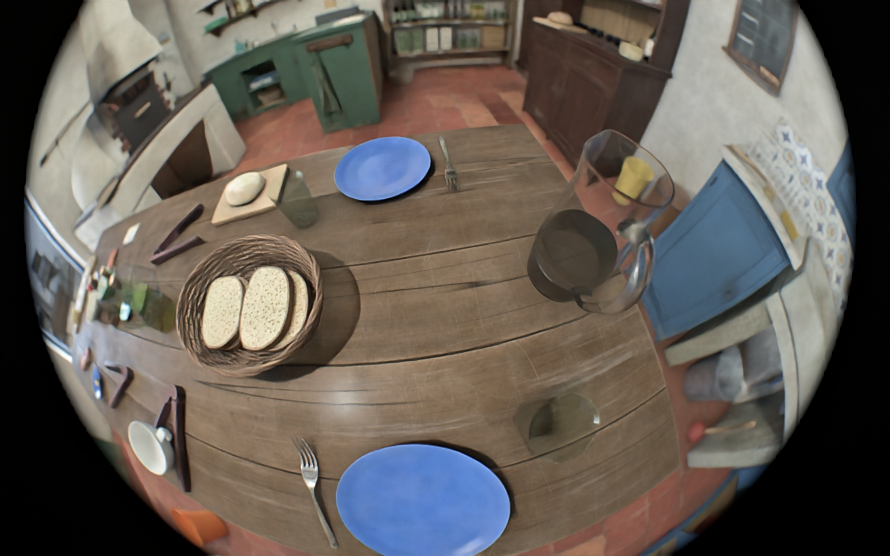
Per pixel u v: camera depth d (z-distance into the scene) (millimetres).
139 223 448
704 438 351
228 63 1891
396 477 171
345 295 332
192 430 149
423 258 368
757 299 345
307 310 296
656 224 1052
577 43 1137
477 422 221
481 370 263
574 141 1488
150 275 328
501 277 343
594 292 315
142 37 469
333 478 164
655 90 980
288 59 2158
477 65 3056
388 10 2340
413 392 248
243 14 1712
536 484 156
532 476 165
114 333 193
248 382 235
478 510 136
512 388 245
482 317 308
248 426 190
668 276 780
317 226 414
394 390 250
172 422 139
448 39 2572
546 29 1377
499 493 146
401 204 439
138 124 741
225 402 204
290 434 197
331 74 1633
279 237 315
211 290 288
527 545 86
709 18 440
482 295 327
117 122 535
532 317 302
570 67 1289
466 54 2984
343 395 242
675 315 717
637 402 199
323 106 1726
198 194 504
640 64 834
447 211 424
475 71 2881
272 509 102
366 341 290
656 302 841
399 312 316
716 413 419
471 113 2117
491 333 293
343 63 1589
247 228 417
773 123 319
